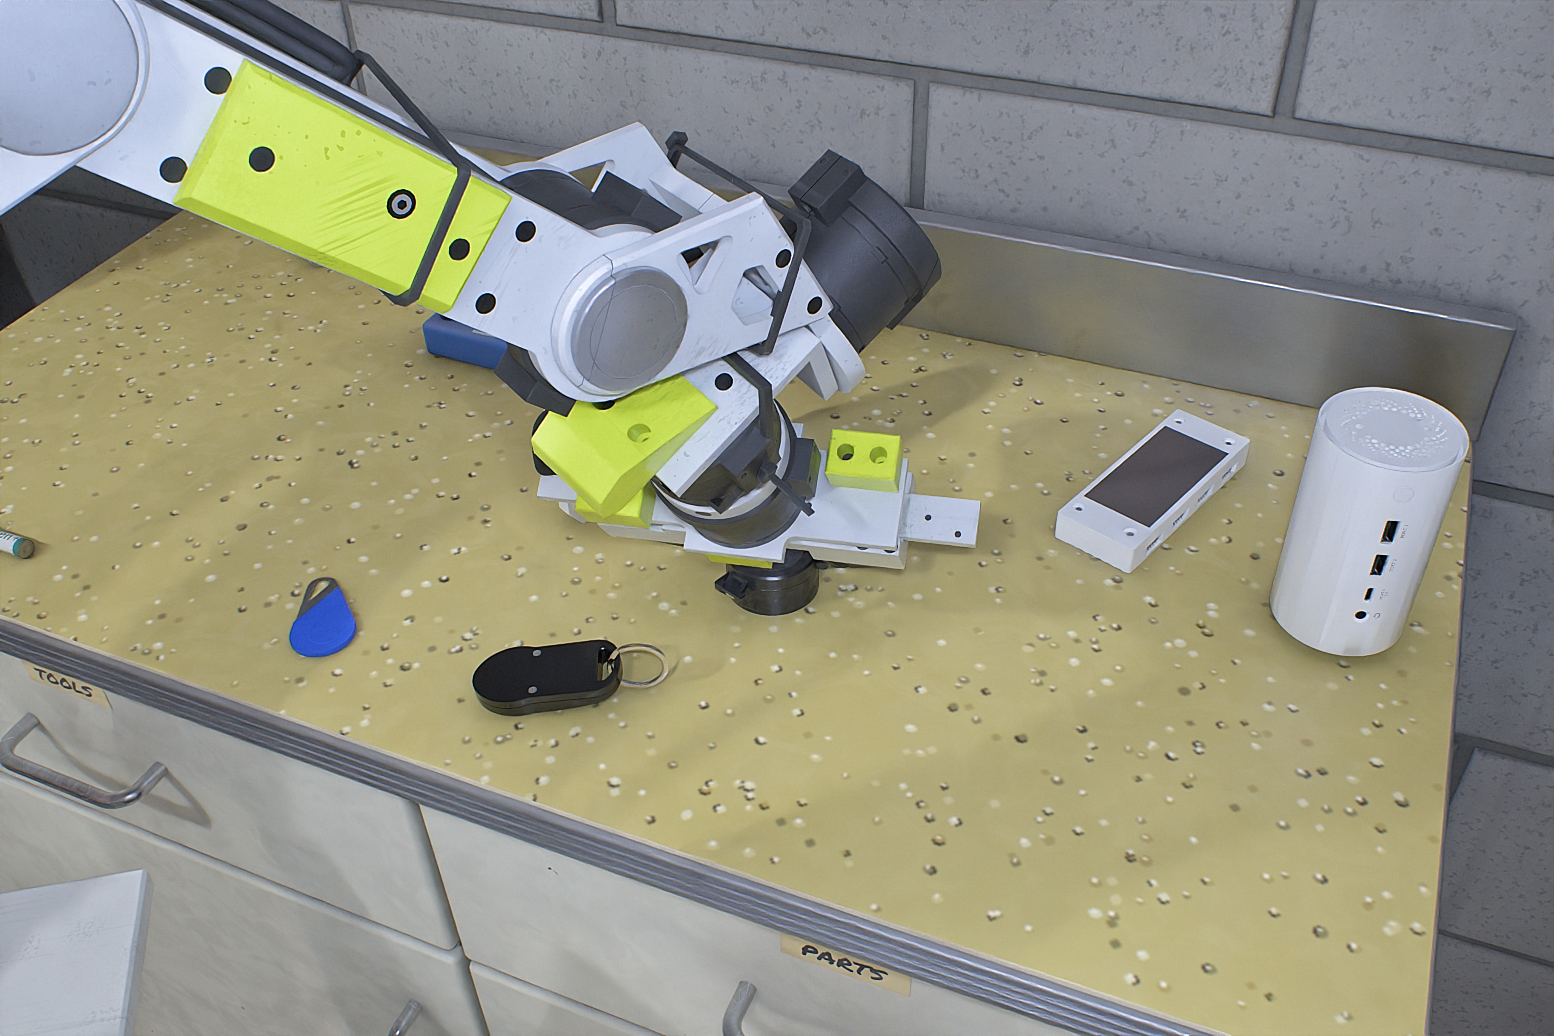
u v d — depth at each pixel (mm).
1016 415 809
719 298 453
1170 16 726
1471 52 677
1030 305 840
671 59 860
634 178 496
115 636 688
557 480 655
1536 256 725
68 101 302
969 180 830
